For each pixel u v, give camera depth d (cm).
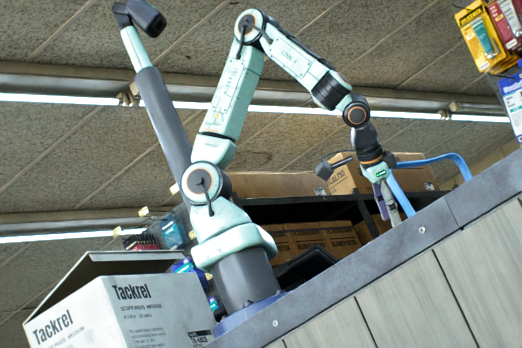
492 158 849.9
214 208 222.7
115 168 599.3
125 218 653.1
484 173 174.1
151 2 462.0
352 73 610.9
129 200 647.6
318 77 217.7
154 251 239.9
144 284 231.3
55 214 616.9
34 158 550.2
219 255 219.6
